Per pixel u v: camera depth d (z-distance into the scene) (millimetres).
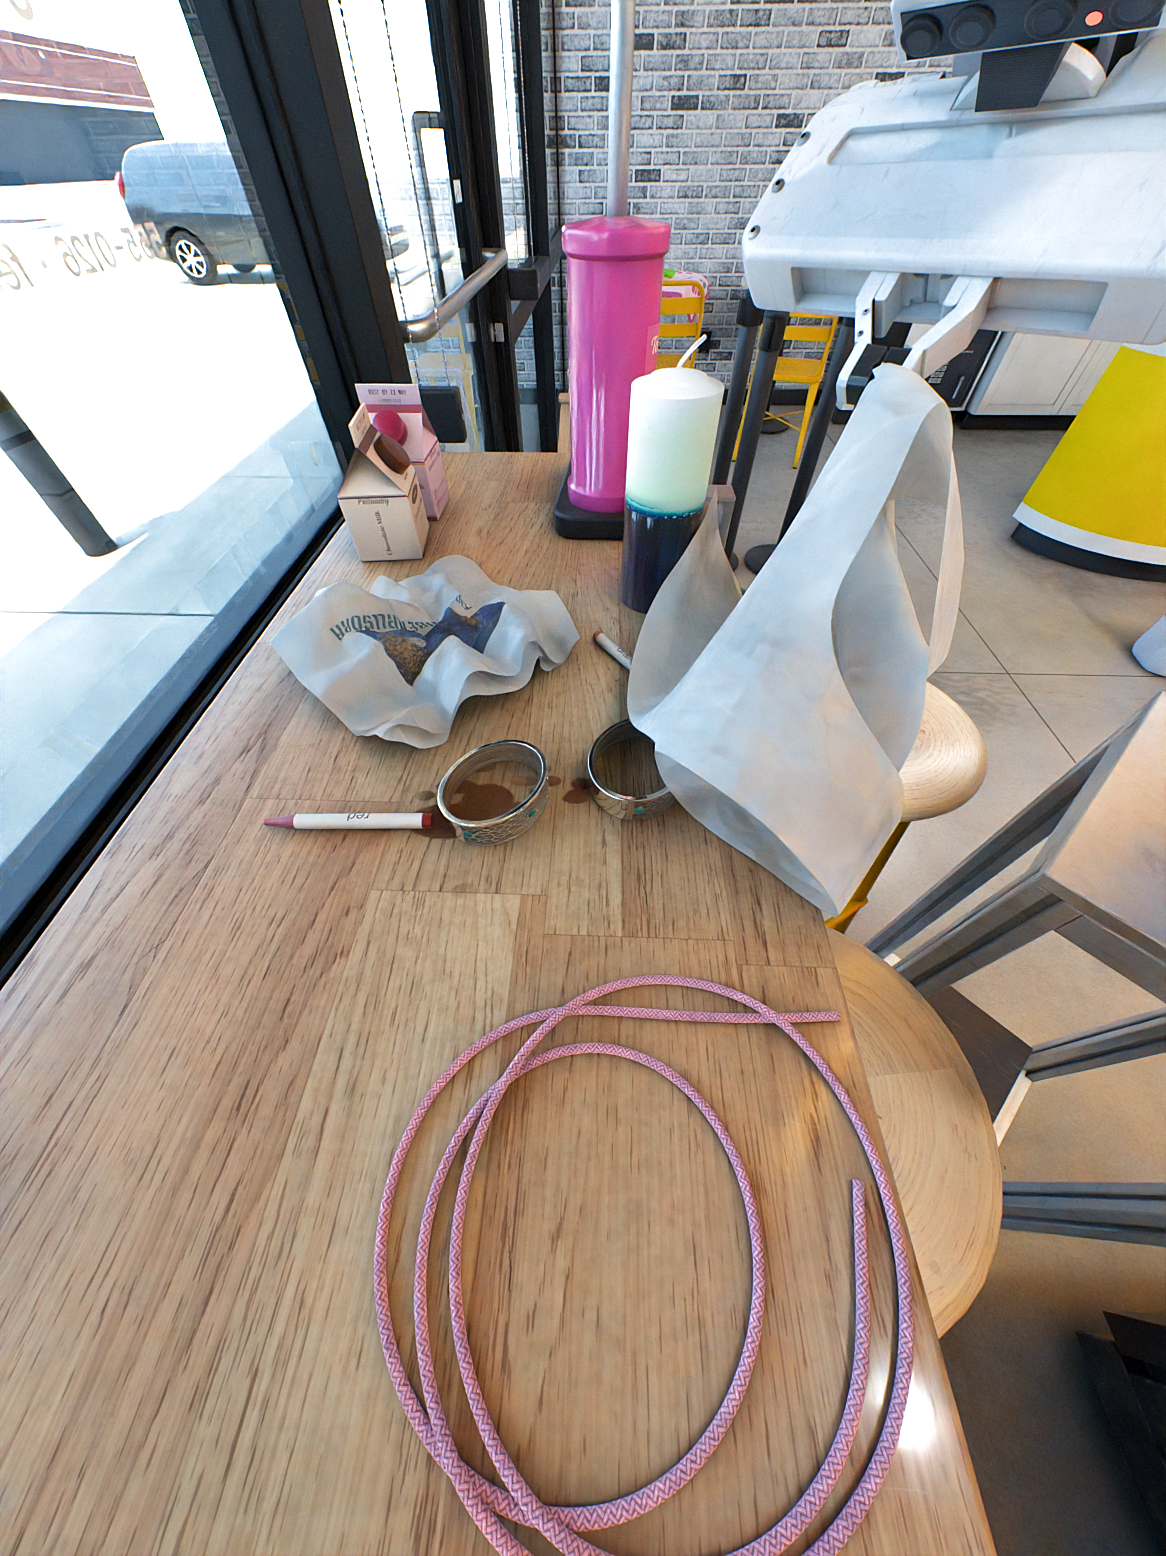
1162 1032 719
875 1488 137
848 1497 139
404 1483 141
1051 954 1237
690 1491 140
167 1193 180
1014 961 1227
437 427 714
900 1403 147
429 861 265
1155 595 2228
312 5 476
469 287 940
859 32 2662
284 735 323
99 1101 198
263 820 282
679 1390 151
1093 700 1806
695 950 234
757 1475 141
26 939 299
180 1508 138
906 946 1251
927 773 640
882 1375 153
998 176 206
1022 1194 702
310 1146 189
